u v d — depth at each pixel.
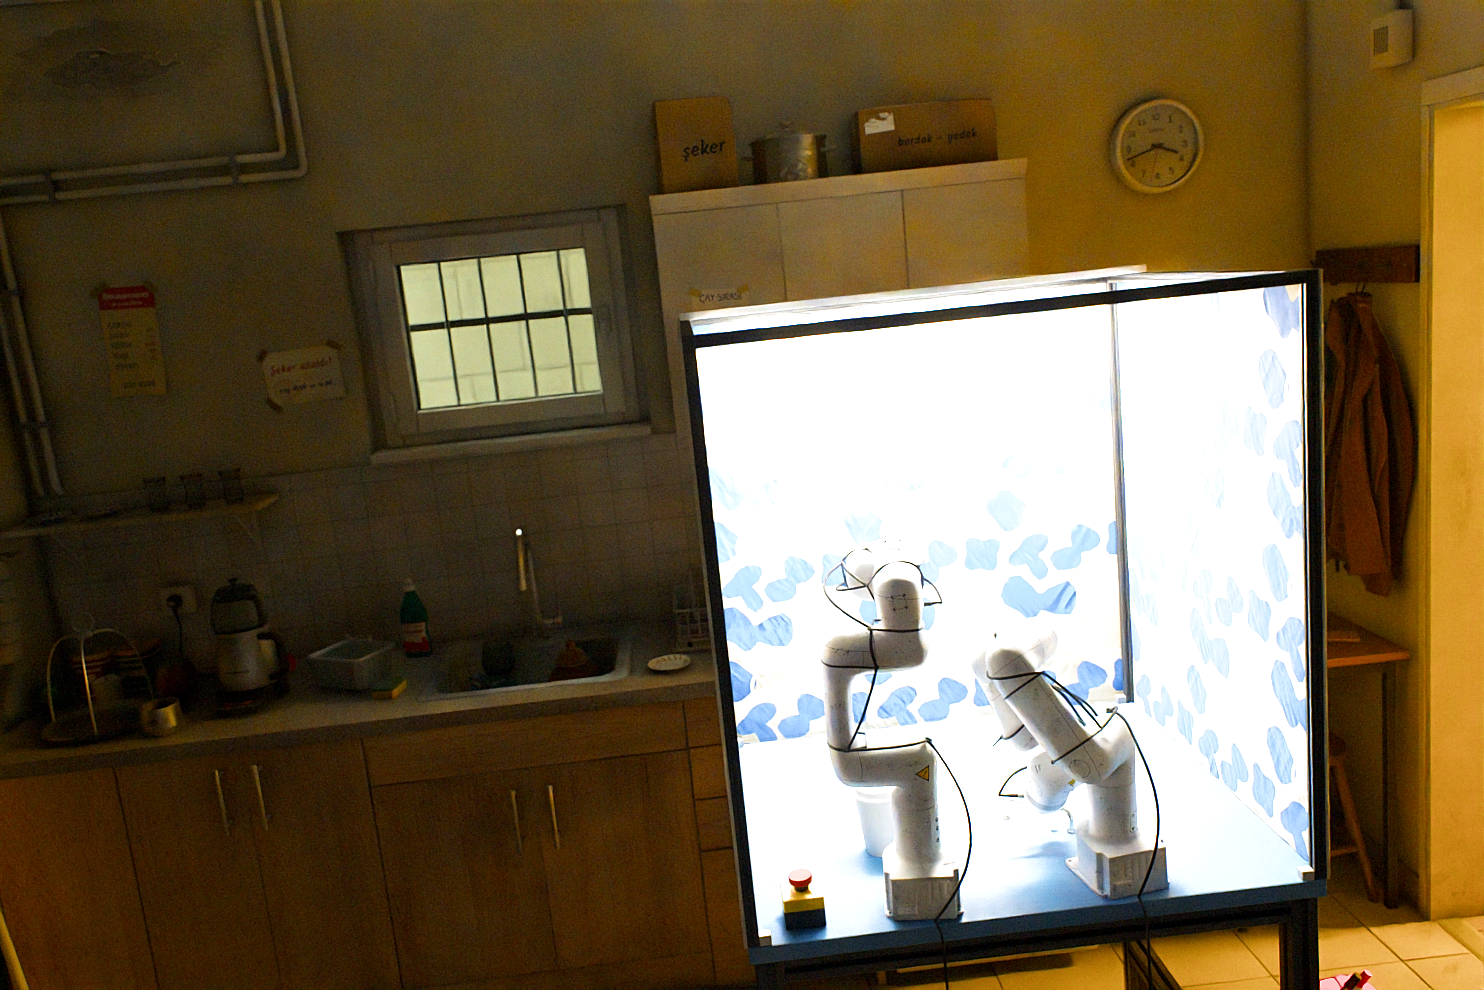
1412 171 2.887
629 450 3.371
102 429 3.289
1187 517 2.330
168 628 3.388
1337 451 3.079
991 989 3.044
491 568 3.409
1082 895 1.964
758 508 2.633
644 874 3.022
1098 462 2.656
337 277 3.252
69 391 3.266
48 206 3.178
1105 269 2.395
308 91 3.163
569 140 3.222
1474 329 2.872
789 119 3.244
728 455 2.608
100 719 3.080
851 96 3.242
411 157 3.207
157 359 3.262
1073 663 2.738
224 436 3.311
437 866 2.987
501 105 3.196
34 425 3.245
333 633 3.417
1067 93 3.273
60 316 3.230
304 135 3.182
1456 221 2.823
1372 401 2.984
